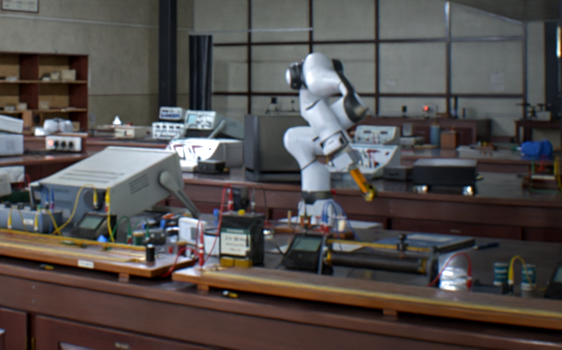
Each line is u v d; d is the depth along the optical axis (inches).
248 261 101.70
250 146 208.24
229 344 93.20
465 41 609.69
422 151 292.60
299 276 97.16
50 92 609.17
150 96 688.61
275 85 688.07
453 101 612.65
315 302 91.23
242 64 704.44
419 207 181.96
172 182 143.70
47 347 105.93
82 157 273.26
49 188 141.99
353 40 653.85
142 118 680.97
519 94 587.39
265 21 694.85
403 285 92.15
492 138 576.79
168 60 596.39
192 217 137.80
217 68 716.62
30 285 108.45
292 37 681.79
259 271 99.90
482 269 106.12
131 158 146.79
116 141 341.79
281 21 687.36
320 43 668.06
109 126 503.52
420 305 84.00
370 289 90.57
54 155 274.91
